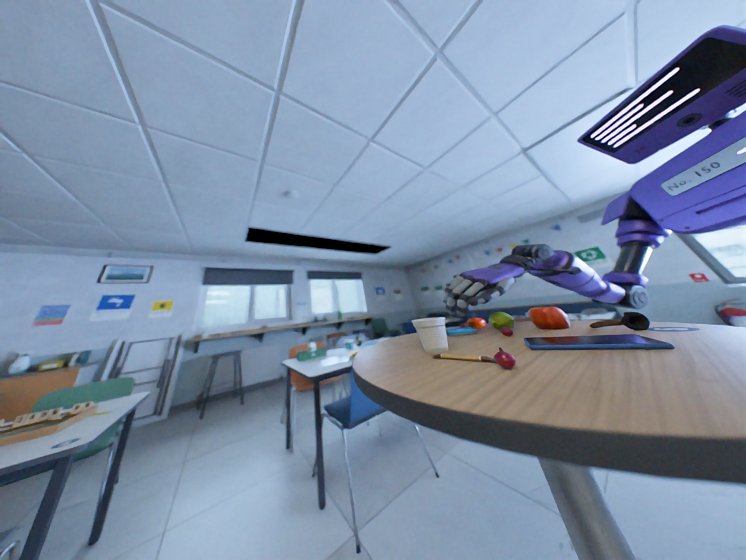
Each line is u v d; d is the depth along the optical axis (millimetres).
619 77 1159
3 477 591
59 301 2220
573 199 2674
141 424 2050
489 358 278
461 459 1145
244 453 1421
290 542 817
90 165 1340
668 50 1049
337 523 870
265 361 2940
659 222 709
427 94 1132
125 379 1458
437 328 377
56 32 758
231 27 795
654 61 1094
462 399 181
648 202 721
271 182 1698
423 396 196
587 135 737
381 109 1187
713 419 121
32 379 1732
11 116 1011
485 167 1819
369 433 1488
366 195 2054
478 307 4009
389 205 2291
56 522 1034
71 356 2104
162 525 952
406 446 1304
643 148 670
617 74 1141
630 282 717
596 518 277
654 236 749
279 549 796
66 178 1422
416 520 846
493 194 2309
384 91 1091
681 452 109
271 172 1586
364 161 1581
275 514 943
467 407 166
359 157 1535
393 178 1826
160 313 2619
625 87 1222
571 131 1498
